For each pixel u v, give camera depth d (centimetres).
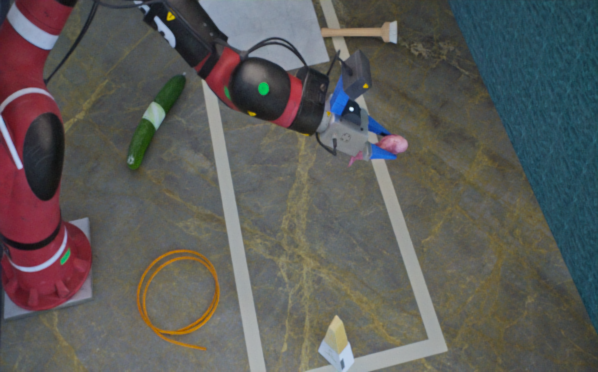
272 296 173.3
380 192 188.0
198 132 200.9
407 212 184.5
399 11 223.4
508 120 194.2
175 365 164.9
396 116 201.3
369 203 186.3
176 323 170.5
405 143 151.3
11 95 153.5
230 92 140.8
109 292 175.5
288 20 222.9
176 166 194.9
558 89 164.0
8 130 148.1
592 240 160.1
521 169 190.2
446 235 180.5
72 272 175.2
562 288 171.6
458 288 172.6
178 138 200.0
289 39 218.5
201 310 172.0
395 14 222.8
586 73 150.9
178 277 176.9
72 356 167.0
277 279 175.7
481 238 179.6
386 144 152.1
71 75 214.1
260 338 167.7
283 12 224.9
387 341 166.1
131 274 177.9
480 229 181.0
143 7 144.6
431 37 217.0
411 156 193.8
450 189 187.7
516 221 181.9
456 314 169.1
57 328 170.9
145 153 197.6
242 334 168.4
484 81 206.2
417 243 179.5
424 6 224.2
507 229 180.7
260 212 186.1
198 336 168.5
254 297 173.3
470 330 166.8
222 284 175.5
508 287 172.3
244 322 169.9
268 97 138.4
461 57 212.2
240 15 224.9
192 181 192.1
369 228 182.4
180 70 213.6
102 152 198.4
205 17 148.0
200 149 197.7
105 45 220.2
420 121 200.0
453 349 164.5
